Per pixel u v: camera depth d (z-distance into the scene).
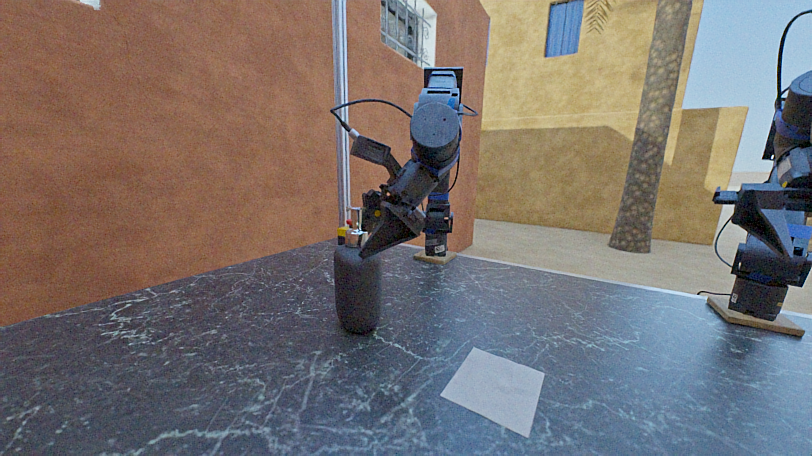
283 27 1.323
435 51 2.562
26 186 0.761
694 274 3.234
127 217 0.950
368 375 0.330
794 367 0.362
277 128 1.370
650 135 3.809
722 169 4.399
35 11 0.731
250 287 0.556
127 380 0.309
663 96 3.679
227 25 1.124
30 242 0.780
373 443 0.248
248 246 1.327
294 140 1.459
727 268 3.485
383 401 0.294
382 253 0.805
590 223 5.456
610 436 0.261
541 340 0.410
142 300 0.489
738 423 0.276
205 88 1.091
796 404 0.301
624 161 5.012
